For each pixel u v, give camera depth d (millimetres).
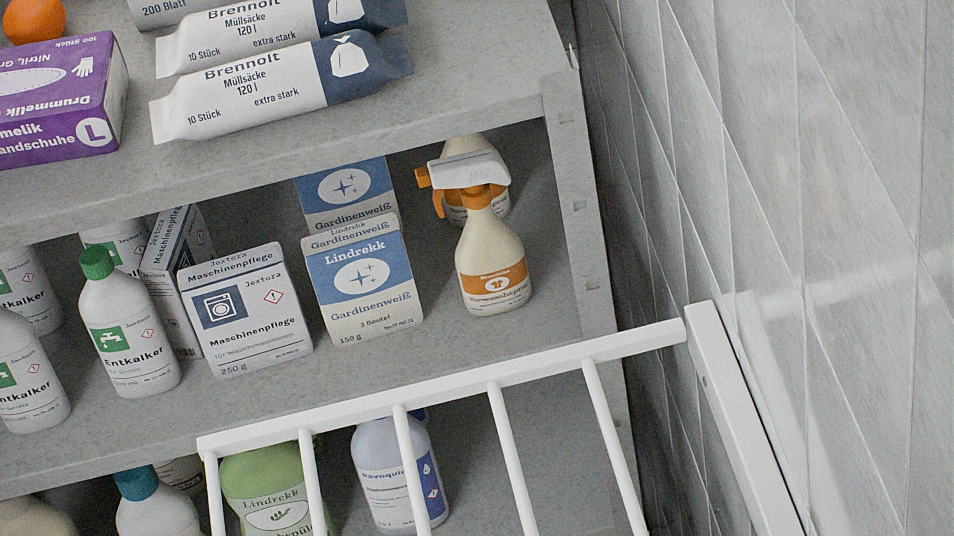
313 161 1684
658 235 1902
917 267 898
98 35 1750
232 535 2270
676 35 1462
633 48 1737
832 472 1250
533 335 1948
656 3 1524
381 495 2160
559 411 2332
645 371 2394
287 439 1590
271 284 1890
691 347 1624
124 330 1888
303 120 1703
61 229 1681
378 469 2122
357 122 1688
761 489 1453
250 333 1931
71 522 2121
